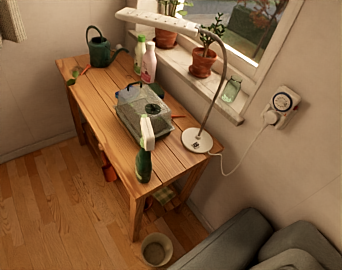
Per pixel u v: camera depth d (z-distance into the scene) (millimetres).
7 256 946
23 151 1374
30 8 846
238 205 926
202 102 885
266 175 732
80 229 1135
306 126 549
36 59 1032
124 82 985
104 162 1219
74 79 910
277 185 704
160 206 1114
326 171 538
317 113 511
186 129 811
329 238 581
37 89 1153
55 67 1132
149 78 979
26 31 906
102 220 1195
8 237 1016
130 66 1096
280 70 557
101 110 825
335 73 440
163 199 1124
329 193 547
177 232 1218
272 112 566
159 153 720
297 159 607
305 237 540
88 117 787
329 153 516
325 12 405
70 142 1547
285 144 626
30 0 822
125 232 1170
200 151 742
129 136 754
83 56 1099
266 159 709
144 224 1033
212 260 610
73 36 1073
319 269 438
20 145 1338
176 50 1031
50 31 979
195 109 942
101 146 779
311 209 614
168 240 1020
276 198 726
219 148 783
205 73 869
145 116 525
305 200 625
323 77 467
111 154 686
